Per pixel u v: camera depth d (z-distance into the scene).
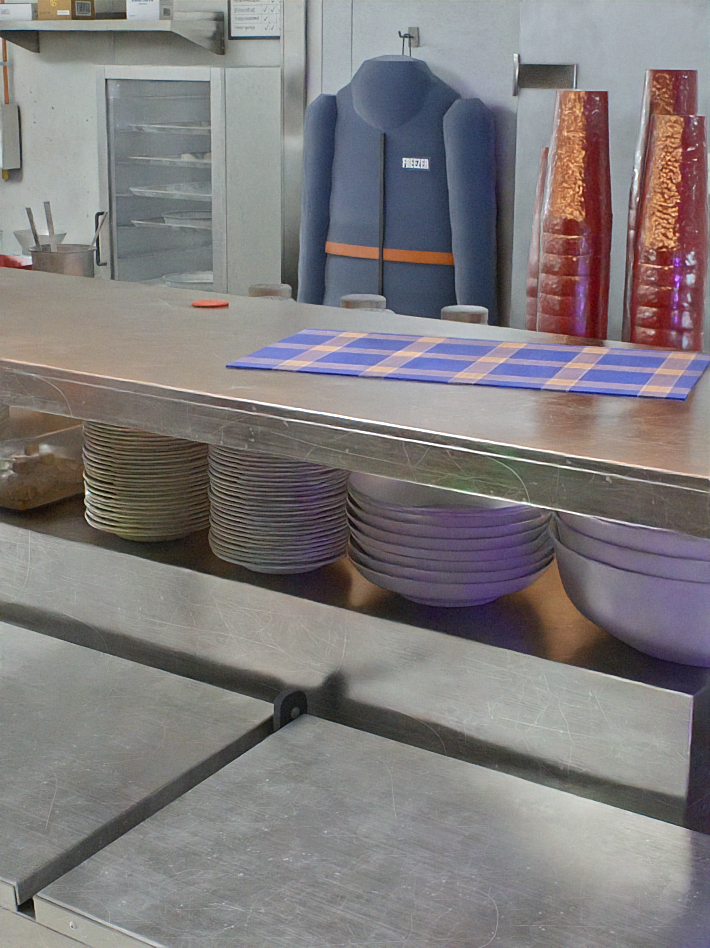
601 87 3.852
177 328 1.725
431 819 1.543
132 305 1.876
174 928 1.402
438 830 1.525
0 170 7.969
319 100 4.327
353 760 1.657
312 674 1.785
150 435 1.900
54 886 1.472
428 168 4.141
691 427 1.291
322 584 1.818
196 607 1.870
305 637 1.781
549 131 3.956
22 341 1.640
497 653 1.633
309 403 1.365
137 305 1.876
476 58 4.144
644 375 1.486
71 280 2.072
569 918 1.384
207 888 1.456
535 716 1.621
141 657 1.941
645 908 1.392
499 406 1.360
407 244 4.226
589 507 1.201
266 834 1.534
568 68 3.884
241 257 6.253
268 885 1.455
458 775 1.617
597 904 1.401
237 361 1.534
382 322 1.775
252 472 1.793
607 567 1.530
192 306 1.873
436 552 1.674
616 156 3.864
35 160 7.813
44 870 1.507
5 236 8.041
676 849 1.473
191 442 1.923
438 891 1.432
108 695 1.823
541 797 1.570
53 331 1.700
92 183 7.621
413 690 1.706
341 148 4.308
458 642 1.659
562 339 1.680
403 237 4.229
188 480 1.931
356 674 1.748
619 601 1.541
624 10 3.779
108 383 1.471
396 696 1.721
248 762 1.664
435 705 1.693
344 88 4.290
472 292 4.154
